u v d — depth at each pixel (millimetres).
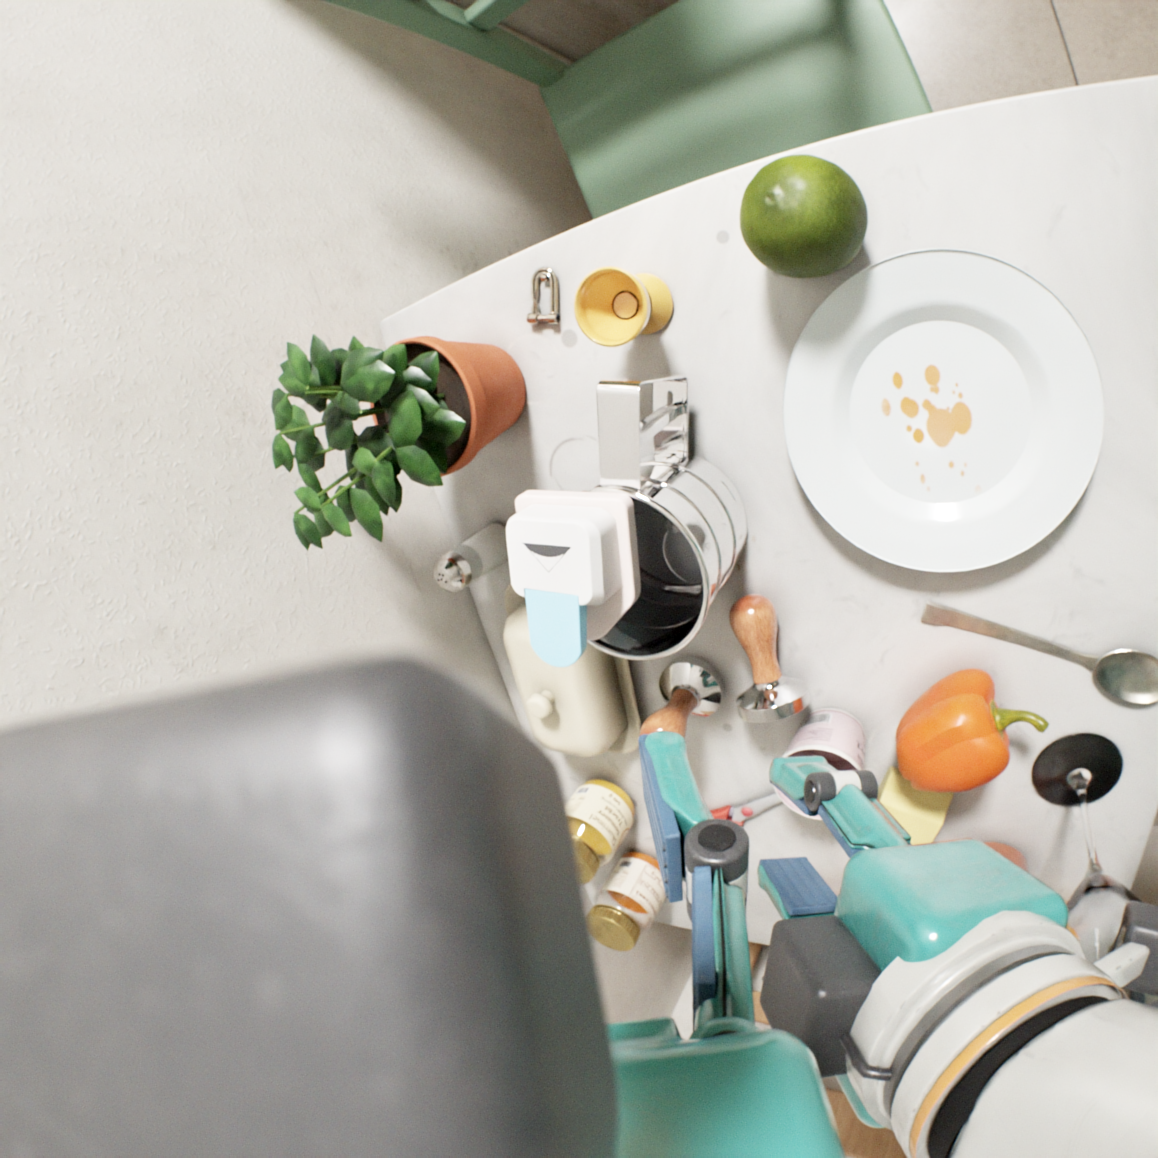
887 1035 110
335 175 484
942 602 379
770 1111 61
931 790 369
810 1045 121
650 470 395
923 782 368
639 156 592
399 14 391
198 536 392
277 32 412
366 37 501
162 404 367
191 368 384
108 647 335
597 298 369
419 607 567
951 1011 101
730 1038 74
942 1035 97
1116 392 265
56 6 250
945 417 324
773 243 280
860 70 439
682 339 396
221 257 398
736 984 99
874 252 308
